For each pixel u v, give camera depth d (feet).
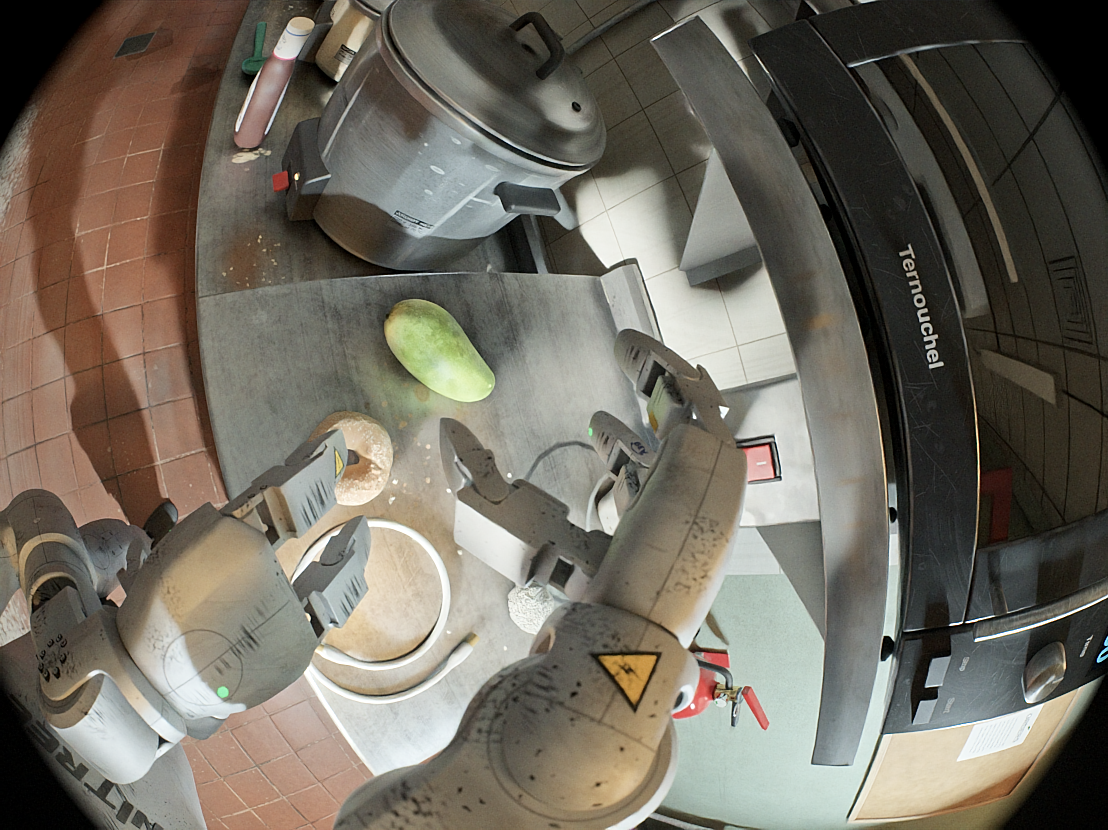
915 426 0.507
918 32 0.231
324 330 1.195
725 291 1.971
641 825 3.204
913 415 0.507
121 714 0.164
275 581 0.428
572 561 0.441
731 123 0.556
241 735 2.272
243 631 0.369
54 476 1.526
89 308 1.926
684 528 0.393
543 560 0.467
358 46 1.525
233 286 1.427
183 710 0.257
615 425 0.806
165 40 1.752
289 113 1.611
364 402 1.263
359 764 3.011
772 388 0.693
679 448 0.464
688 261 1.867
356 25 1.380
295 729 2.709
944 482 0.474
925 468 0.501
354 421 1.145
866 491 0.554
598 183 2.296
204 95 2.619
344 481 1.094
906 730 0.493
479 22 1.088
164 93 2.134
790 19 1.140
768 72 0.506
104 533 0.971
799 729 2.003
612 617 0.329
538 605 1.450
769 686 2.164
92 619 0.206
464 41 1.020
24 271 1.096
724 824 2.584
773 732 2.158
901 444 0.606
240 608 0.371
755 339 1.925
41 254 1.279
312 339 1.162
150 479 2.379
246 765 2.144
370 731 1.002
